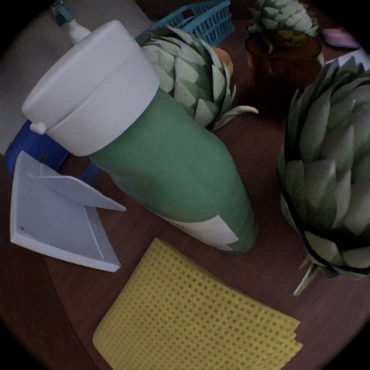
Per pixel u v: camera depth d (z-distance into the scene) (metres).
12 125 0.387
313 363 0.089
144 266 0.180
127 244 0.215
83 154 0.054
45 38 0.348
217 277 0.163
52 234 0.147
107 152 0.057
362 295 0.097
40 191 0.172
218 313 0.137
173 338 0.140
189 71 0.117
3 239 0.211
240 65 0.270
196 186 0.068
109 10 0.438
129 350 0.147
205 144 0.068
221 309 0.138
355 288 0.104
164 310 0.155
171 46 0.121
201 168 0.067
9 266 0.185
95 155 0.059
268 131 0.202
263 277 0.147
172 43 0.127
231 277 0.158
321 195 0.056
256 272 0.151
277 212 0.165
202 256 0.177
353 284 0.106
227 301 0.139
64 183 0.162
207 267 0.170
